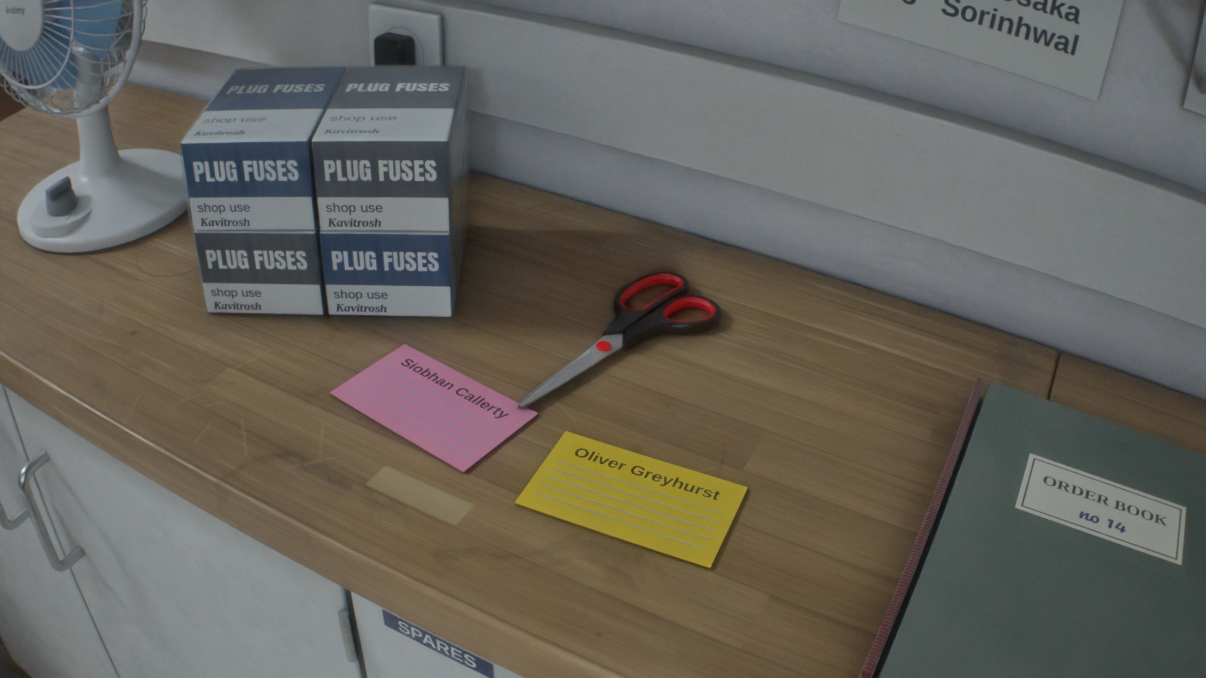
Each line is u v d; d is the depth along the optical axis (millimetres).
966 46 742
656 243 915
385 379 734
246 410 699
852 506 660
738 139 844
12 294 798
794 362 783
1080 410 755
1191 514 633
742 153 849
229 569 735
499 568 601
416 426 695
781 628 576
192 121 1091
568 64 881
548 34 874
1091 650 539
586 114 899
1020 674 526
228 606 772
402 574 591
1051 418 711
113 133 1065
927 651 539
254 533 648
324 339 772
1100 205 726
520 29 884
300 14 988
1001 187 758
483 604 578
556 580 596
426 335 784
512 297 832
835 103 788
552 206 959
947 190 781
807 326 824
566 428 707
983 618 559
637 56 846
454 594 582
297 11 988
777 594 596
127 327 769
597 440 699
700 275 876
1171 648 538
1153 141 708
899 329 829
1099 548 606
